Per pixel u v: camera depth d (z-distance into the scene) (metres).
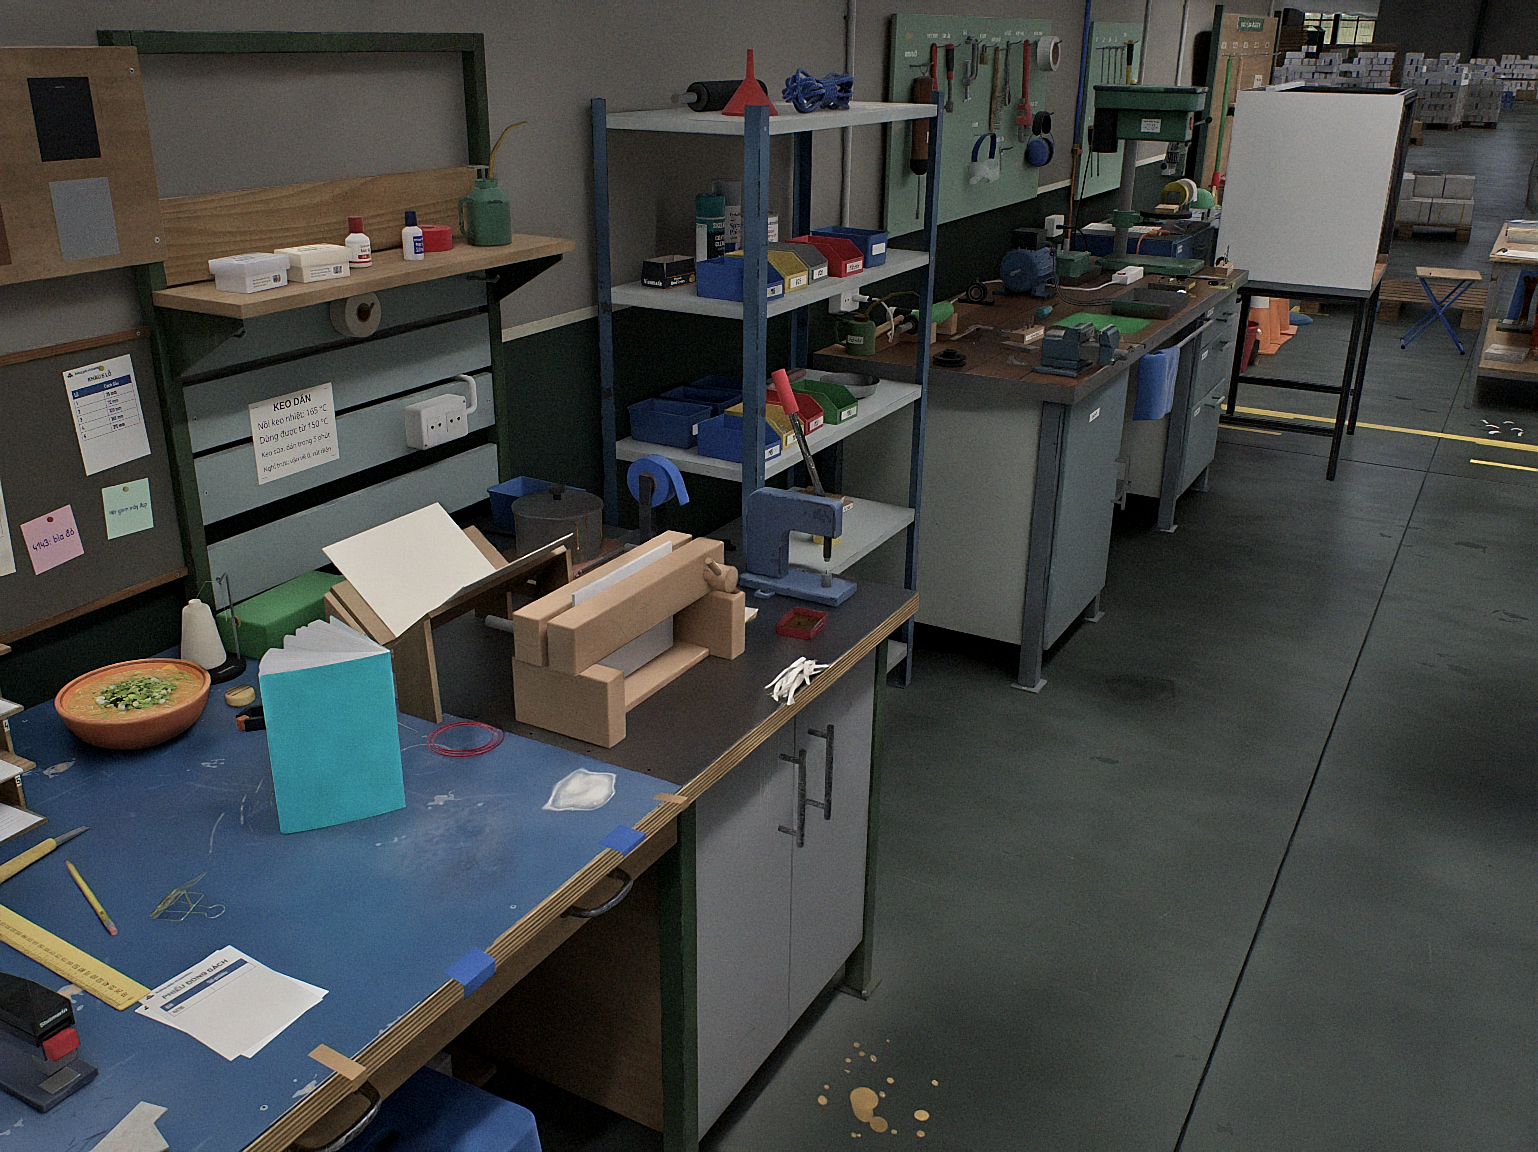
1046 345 3.597
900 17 3.838
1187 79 6.945
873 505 3.693
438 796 1.697
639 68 2.882
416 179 2.325
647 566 1.969
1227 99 7.115
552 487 2.308
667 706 1.931
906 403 3.452
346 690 1.581
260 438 2.134
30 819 1.618
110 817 1.643
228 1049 1.273
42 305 1.826
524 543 2.299
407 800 1.688
